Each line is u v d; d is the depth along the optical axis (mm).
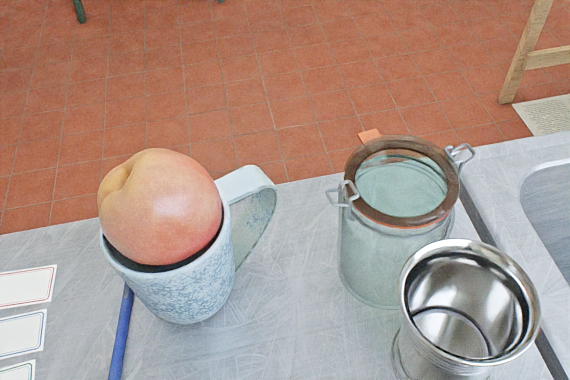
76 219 1588
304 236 461
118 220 306
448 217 347
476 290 356
